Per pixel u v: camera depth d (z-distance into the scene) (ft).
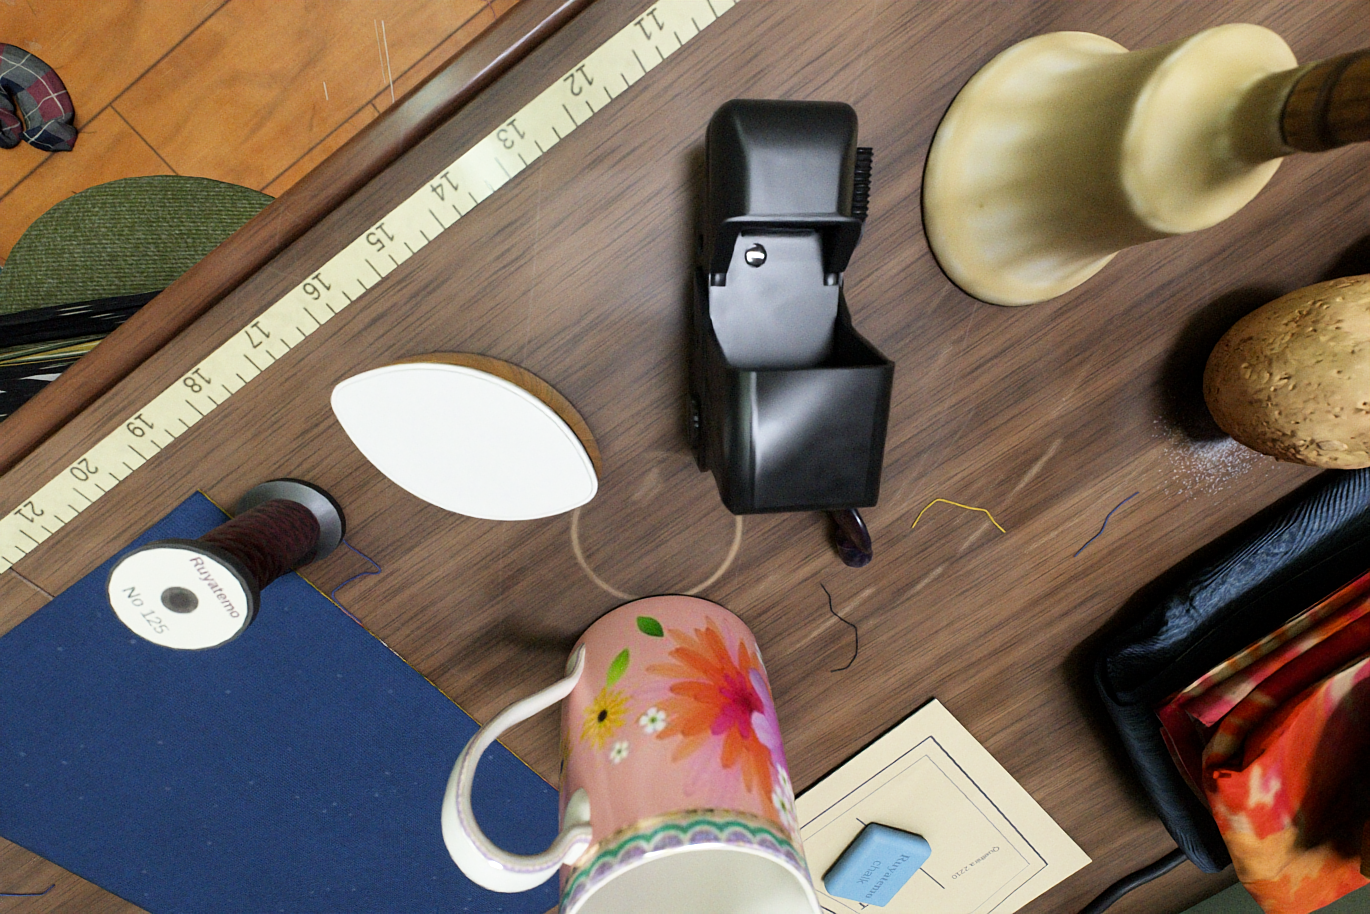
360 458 0.545
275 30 2.315
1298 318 0.513
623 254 0.510
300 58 2.358
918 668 0.746
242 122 2.410
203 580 0.407
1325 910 1.009
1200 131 0.352
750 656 0.607
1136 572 0.737
